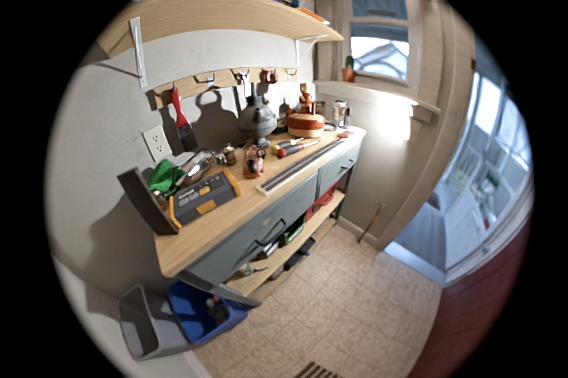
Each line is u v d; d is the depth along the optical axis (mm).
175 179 317
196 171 334
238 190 295
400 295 704
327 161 450
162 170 308
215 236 235
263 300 813
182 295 563
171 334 273
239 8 147
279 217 383
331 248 1106
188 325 394
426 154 489
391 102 489
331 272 952
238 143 548
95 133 117
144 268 390
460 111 239
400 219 761
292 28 319
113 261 243
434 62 210
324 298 808
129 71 124
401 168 637
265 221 340
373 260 978
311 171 398
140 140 266
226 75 364
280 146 436
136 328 196
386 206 825
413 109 426
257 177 360
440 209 1267
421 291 662
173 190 313
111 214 235
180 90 284
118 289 247
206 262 243
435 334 285
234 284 555
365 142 730
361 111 644
